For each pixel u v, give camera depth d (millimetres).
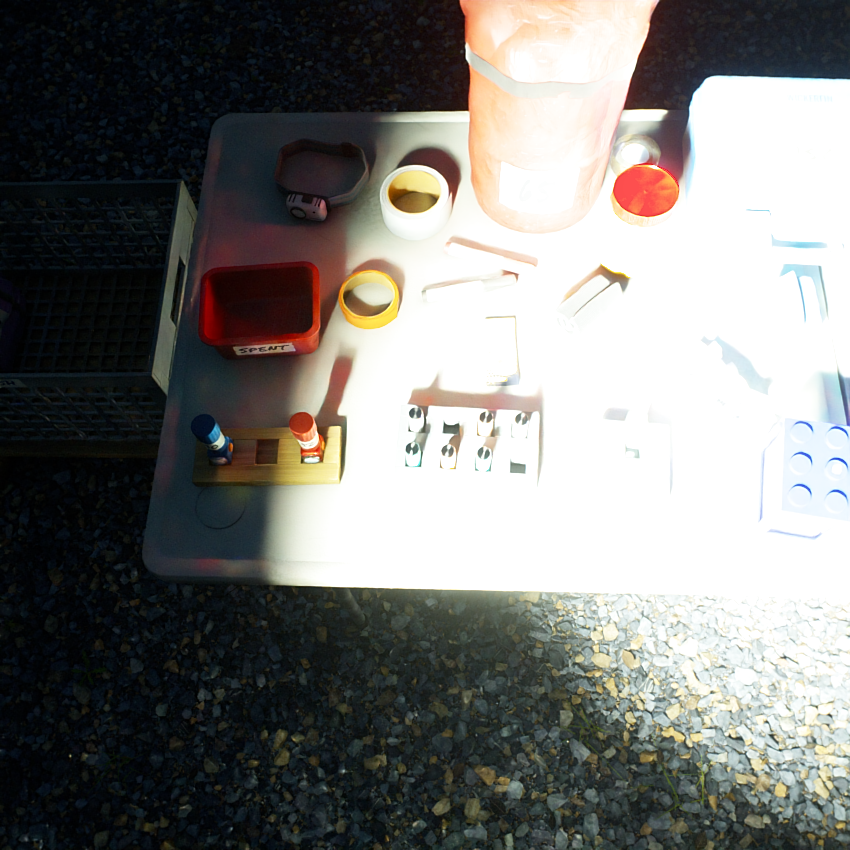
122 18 2503
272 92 2357
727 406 1113
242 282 1183
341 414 1146
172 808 1651
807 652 1714
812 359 1150
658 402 1134
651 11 975
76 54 2445
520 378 1157
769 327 1172
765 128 1148
